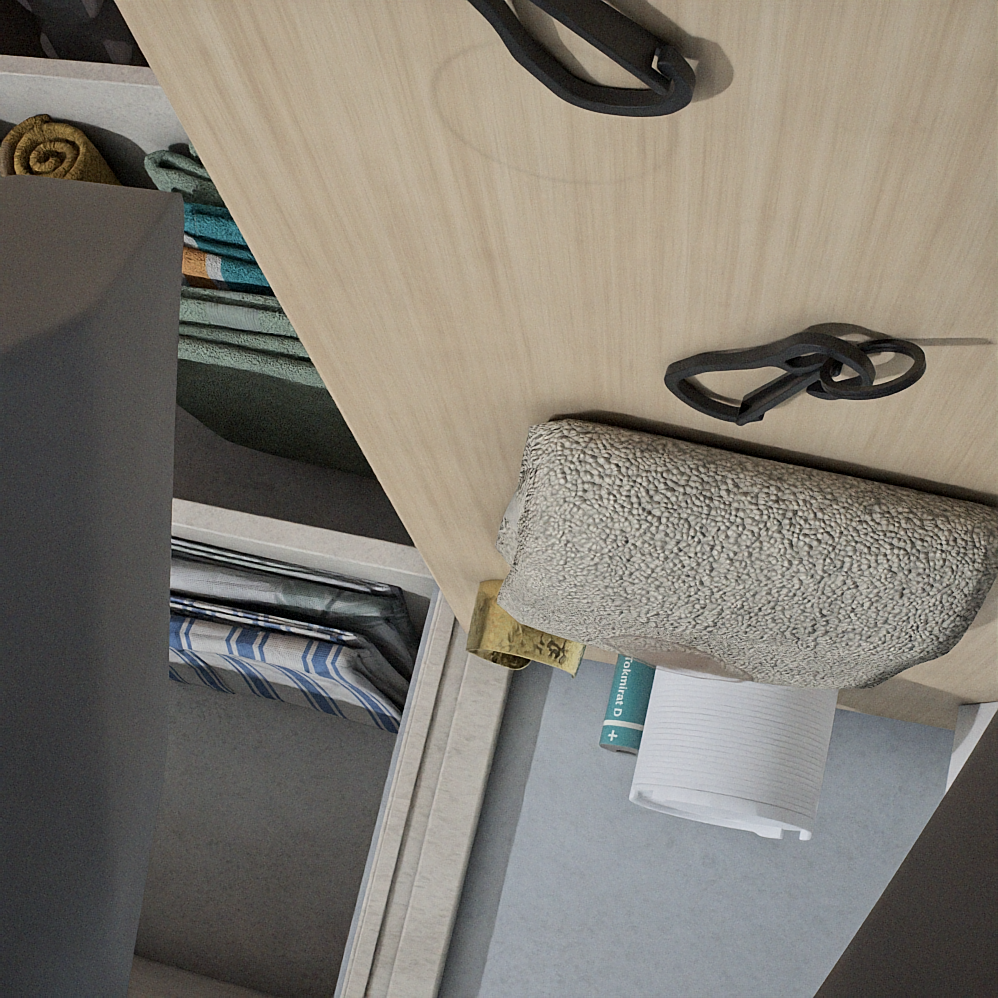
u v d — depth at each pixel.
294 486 1.391
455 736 0.876
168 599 0.113
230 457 1.408
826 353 0.352
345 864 1.266
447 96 0.295
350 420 0.526
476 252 0.365
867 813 0.851
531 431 0.460
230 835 1.285
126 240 0.077
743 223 0.317
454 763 0.871
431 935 0.837
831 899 0.836
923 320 0.340
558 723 0.890
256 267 1.113
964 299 0.324
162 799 1.303
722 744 0.693
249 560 1.005
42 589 0.072
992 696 0.724
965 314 0.332
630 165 0.305
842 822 0.851
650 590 0.467
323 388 1.095
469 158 0.318
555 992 0.836
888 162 0.278
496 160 0.317
